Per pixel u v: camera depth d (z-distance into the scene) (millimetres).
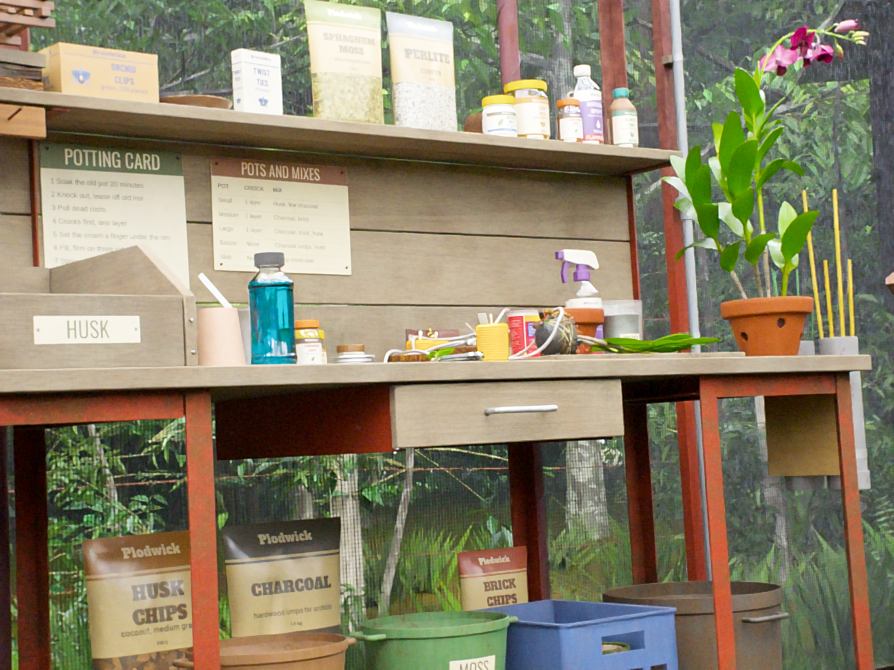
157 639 2735
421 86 3235
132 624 2712
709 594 3418
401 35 3233
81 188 2868
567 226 3559
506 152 3307
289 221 3121
